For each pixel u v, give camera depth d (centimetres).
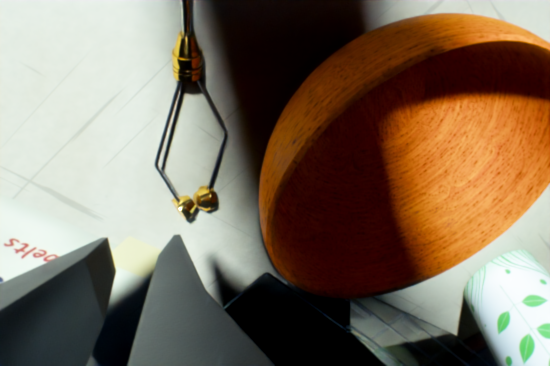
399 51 16.4
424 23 17.2
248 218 26.9
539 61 19.8
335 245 24.6
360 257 24.9
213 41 20.0
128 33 18.7
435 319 41.4
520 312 35.2
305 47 21.4
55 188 22.0
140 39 19.0
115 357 31.2
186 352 7.8
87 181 22.3
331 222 24.7
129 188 23.3
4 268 23.9
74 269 12.0
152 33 19.0
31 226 22.8
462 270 37.6
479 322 38.0
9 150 20.1
